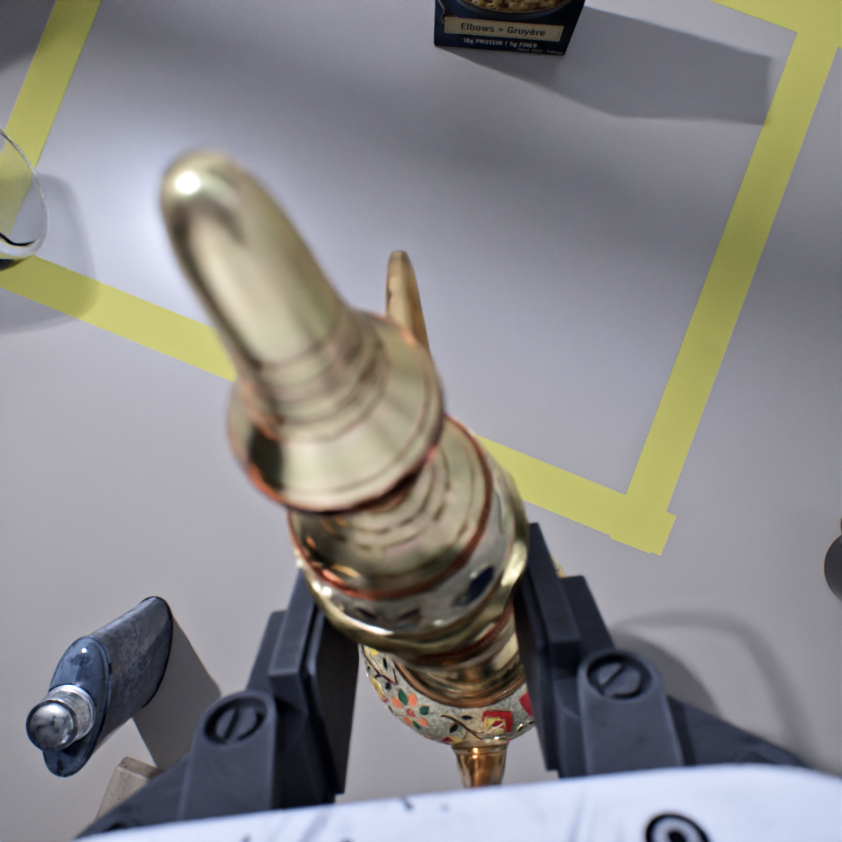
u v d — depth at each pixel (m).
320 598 0.117
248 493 0.498
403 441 0.060
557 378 0.500
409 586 0.088
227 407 0.065
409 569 0.087
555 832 0.060
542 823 0.061
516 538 0.117
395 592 0.089
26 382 0.500
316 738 0.108
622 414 0.499
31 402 0.500
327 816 0.064
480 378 0.500
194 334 0.501
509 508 0.107
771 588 0.495
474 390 0.500
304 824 0.064
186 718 0.493
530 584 0.118
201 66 0.507
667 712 0.089
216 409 0.500
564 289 0.502
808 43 0.507
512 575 0.115
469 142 0.505
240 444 0.062
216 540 0.497
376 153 0.505
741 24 0.508
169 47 0.508
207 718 0.098
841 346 0.500
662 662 0.494
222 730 0.096
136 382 0.500
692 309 0.501
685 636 0.494
